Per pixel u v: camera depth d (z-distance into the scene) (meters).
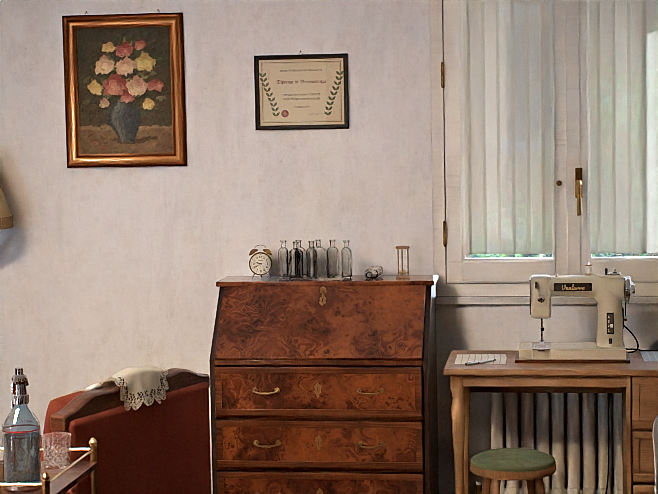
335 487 6.236
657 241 6.436
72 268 6.794
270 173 6.644
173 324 6.754
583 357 6.028
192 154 6.682
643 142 6.392
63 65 6.726
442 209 6.560
